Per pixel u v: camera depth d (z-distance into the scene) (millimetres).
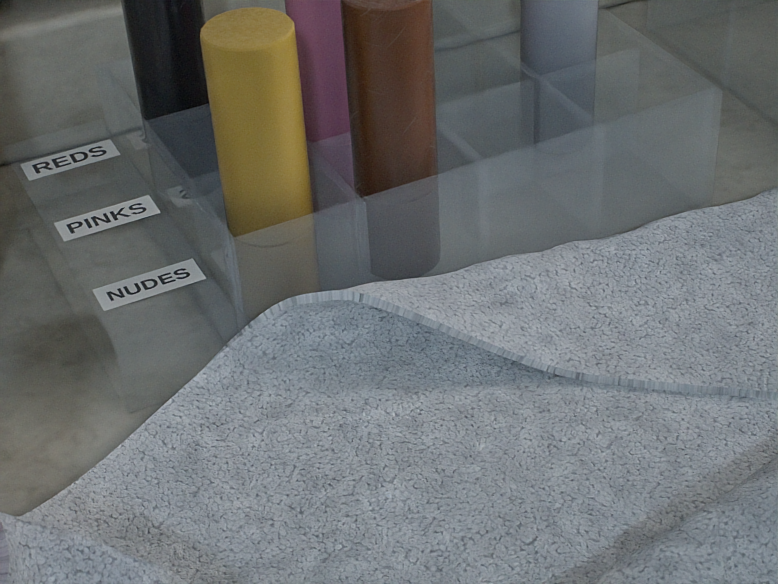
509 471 302
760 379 318
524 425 313
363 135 331
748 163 394
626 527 288
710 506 271
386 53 316
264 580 281
